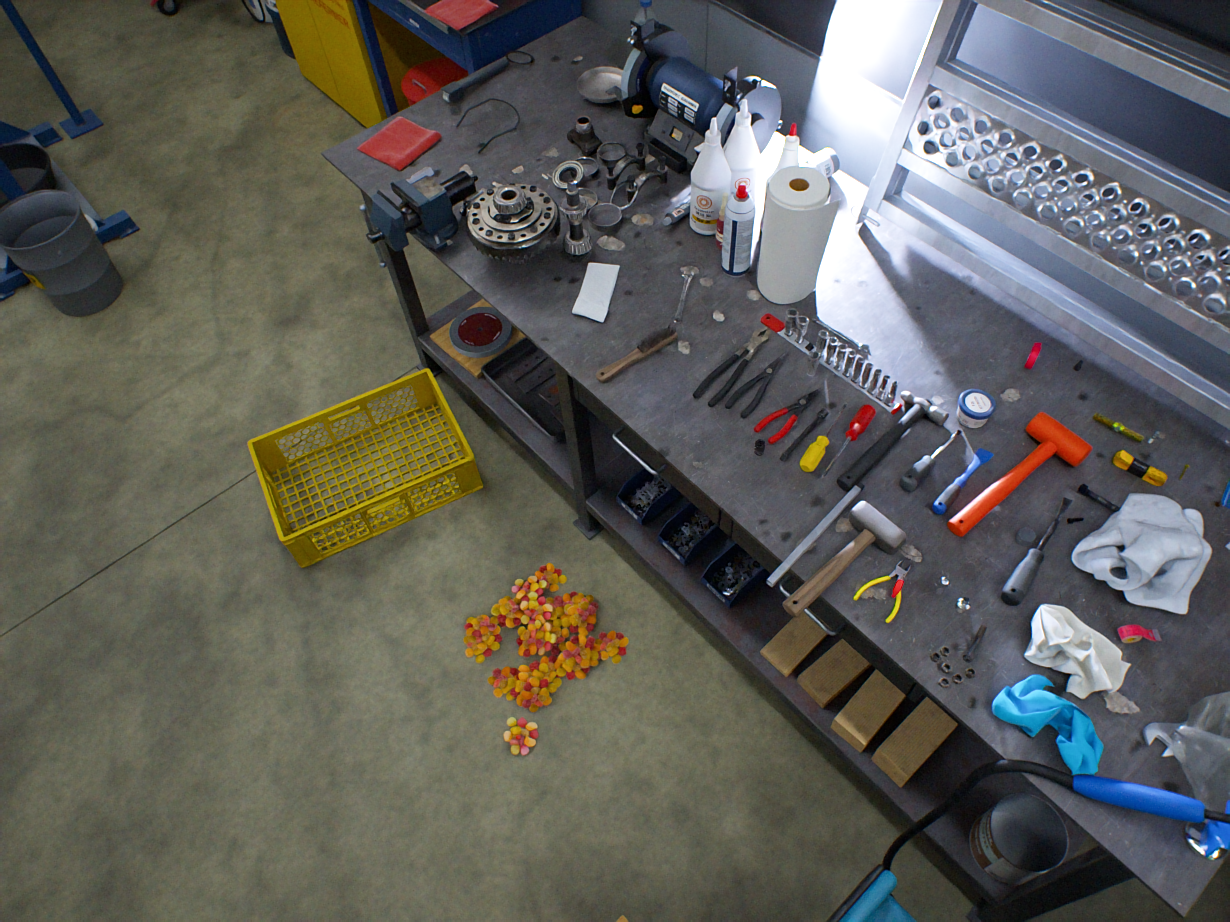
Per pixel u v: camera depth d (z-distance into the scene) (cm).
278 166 379.8
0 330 332.9
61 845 229.5
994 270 192.7
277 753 240.3
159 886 223.0
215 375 316.0
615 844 223.8
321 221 359.1
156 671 254.9
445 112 247.8
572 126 241.8
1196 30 163.4
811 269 196.3
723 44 258.9
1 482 294.1
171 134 395.6
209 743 242.6
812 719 219.3
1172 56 156.4
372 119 377.0
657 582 263.6
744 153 204.6
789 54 241.8
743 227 194.9
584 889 218.4
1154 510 158.9
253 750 241.0
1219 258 166.9
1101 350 182.7
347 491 286.2
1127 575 155.9
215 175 378.3
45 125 393.0
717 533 245.8
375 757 238.5
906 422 179.9
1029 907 184.0
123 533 281.1
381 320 327.3
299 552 266.4
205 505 285.6
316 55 383.9
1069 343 192.3
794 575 177.5
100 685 253.2
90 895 222.5
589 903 216.6
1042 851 199.2
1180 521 155.9
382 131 242.9
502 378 283.4
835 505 172.5
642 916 214.6
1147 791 133.7
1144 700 149.0
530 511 279.1
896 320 198.1
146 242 356.6
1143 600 156.8
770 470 177.6
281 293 337.4
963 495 172.5
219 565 273.2
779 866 219.4
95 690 252.5
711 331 198.7
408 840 226.5
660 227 218.1
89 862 226.9
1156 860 135.5
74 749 243.3
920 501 172.1
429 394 299.6
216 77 418.7
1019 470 171.4
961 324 196.6
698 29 263.2
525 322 202.6
